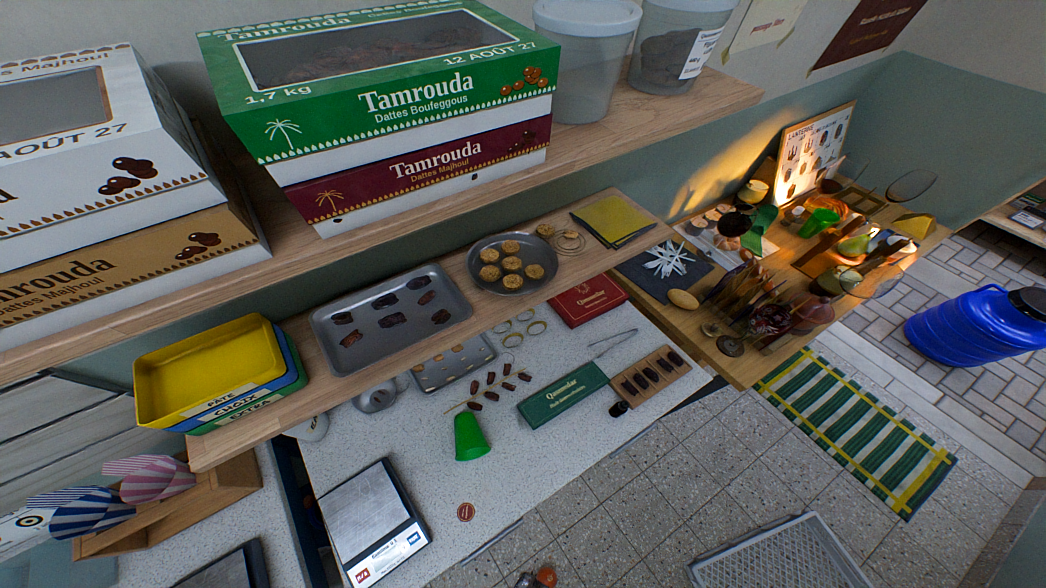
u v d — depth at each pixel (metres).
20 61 0.253
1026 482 1.546
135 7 0.280
